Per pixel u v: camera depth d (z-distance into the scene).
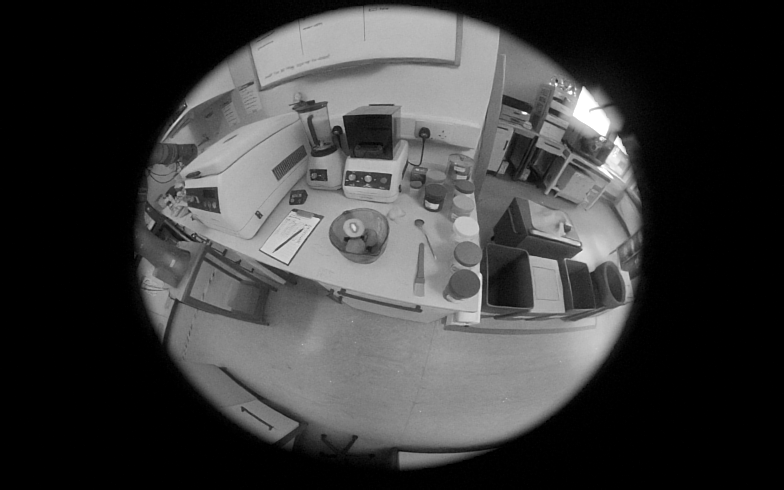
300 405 0.735
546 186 1.936
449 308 0.399
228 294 1.255
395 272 0.463
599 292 0.601
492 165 2.044
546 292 0.739
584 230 1.581
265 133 0.438
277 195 0.600
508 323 1.080
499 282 1.092
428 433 0.607
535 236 0.900
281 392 0.782
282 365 0.929
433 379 0.893
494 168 2.072
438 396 0.806
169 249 0.439
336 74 0.466
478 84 0.405
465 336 1.067
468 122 0.531
